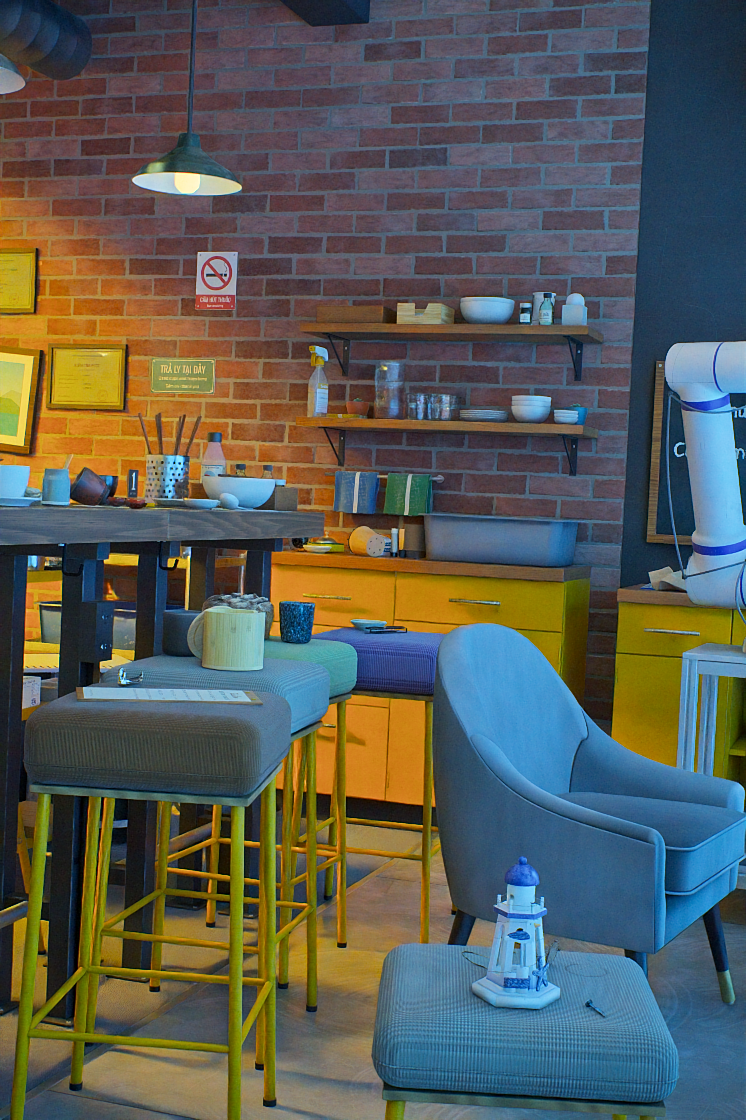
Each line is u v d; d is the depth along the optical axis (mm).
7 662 3190
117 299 5831
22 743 4666
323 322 5314
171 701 2518
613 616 5236
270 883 2750
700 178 5107
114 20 5809
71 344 5879
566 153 5253
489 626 3451
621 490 5217
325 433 5389
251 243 5644
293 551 5271
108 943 3723
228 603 3619
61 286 5906
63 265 5903
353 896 4268
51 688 4198
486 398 5367
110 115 5824
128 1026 3159
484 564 4939
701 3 5093
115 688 2634
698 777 3484
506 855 3042
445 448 5421
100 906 3032
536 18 5278
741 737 5010
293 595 5183
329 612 5142
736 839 3286
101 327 5854
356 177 5507
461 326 5129
